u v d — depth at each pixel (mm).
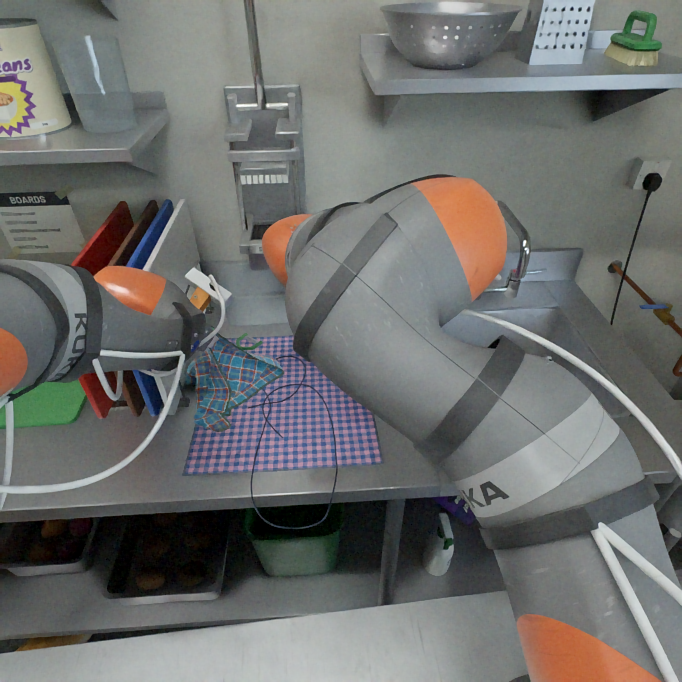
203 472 891
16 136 881
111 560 1326
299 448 933
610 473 323
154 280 668
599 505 308
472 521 1507
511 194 1251
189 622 1291
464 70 850
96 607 1323
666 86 826
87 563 1380
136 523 1472
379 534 1483
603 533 300
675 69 839
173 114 1079
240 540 1472
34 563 1321
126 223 1131
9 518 850
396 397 363
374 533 1486
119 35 977
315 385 1071
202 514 1486
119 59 1004
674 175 1245
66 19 955
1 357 386
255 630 709
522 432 332
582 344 1182
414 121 1120
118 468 499
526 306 1308
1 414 996
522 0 981
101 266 992
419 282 372
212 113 1082
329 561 1337
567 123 1144
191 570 1348
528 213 1289
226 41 995
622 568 301
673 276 1454
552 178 1230
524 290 1371
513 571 349
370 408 394
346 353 369
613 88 822
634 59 866
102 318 521
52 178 1153
